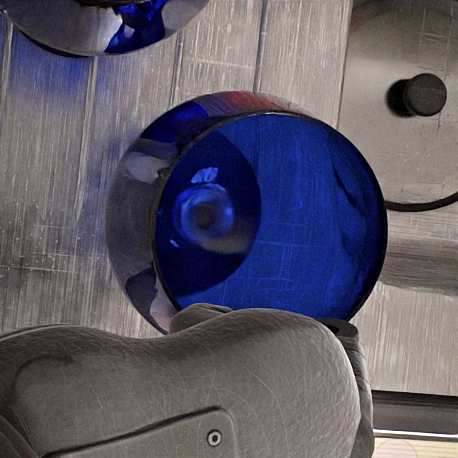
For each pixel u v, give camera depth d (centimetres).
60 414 19.1
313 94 53.3
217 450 20.5
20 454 17.9
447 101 74.2
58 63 50.8
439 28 73.8
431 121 74.0
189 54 52.0
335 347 22.5
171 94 51.8
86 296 51.6
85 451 19.1
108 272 51.8
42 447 18.9
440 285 57.8
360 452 23.2
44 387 19.2
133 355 20.3
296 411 21.5
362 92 73.0
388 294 54.6
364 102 73.0
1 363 19.3
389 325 54.7
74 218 51.3
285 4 52.8
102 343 20.2
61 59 50.8
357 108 73.0
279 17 52.7
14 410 18.9
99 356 19.9
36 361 19.4
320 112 53.4
